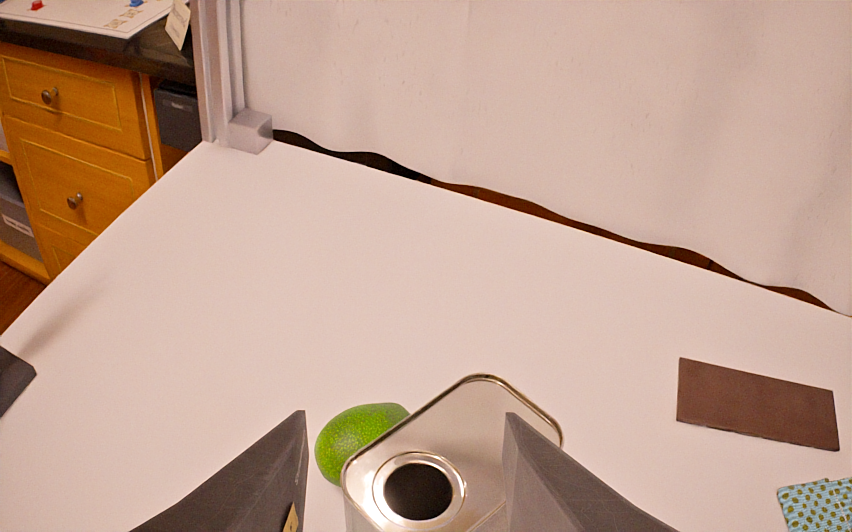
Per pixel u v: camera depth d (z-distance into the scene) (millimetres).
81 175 1181
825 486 507
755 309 673
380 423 466
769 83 593
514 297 652
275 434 108
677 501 502
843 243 649
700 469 526
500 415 342
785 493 500
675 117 634
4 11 1029
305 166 770
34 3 1027
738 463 532
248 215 698
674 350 621
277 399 537
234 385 541
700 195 690
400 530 289
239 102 773
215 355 561
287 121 813
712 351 625
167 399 520
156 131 1065
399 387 561
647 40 599
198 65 721
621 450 535
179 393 526
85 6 1041
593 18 612
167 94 954
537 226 734
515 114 706
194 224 679
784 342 642
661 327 642
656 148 660
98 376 525
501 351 601
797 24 548
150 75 928
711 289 689
